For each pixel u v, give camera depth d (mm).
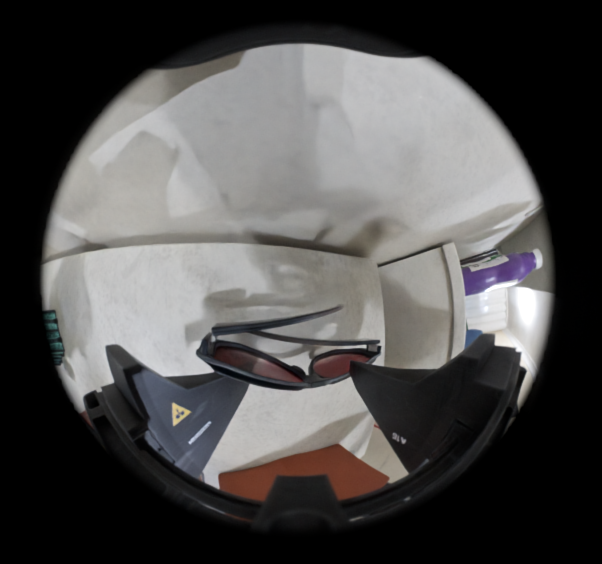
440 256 149
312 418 92
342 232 135
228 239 121
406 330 213
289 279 117
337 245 171
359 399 128
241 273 98
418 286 197
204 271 84
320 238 147
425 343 165
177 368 55
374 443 412
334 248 181
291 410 87
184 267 76
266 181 62
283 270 116
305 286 123
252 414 70
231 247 98
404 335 215
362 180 62
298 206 89
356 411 121
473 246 144
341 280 147
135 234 55
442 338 133
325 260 142
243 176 54
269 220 103
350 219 109
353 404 121
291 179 63
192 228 86
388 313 261
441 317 143
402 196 69
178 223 73
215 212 77
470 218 58
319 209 94
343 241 158
